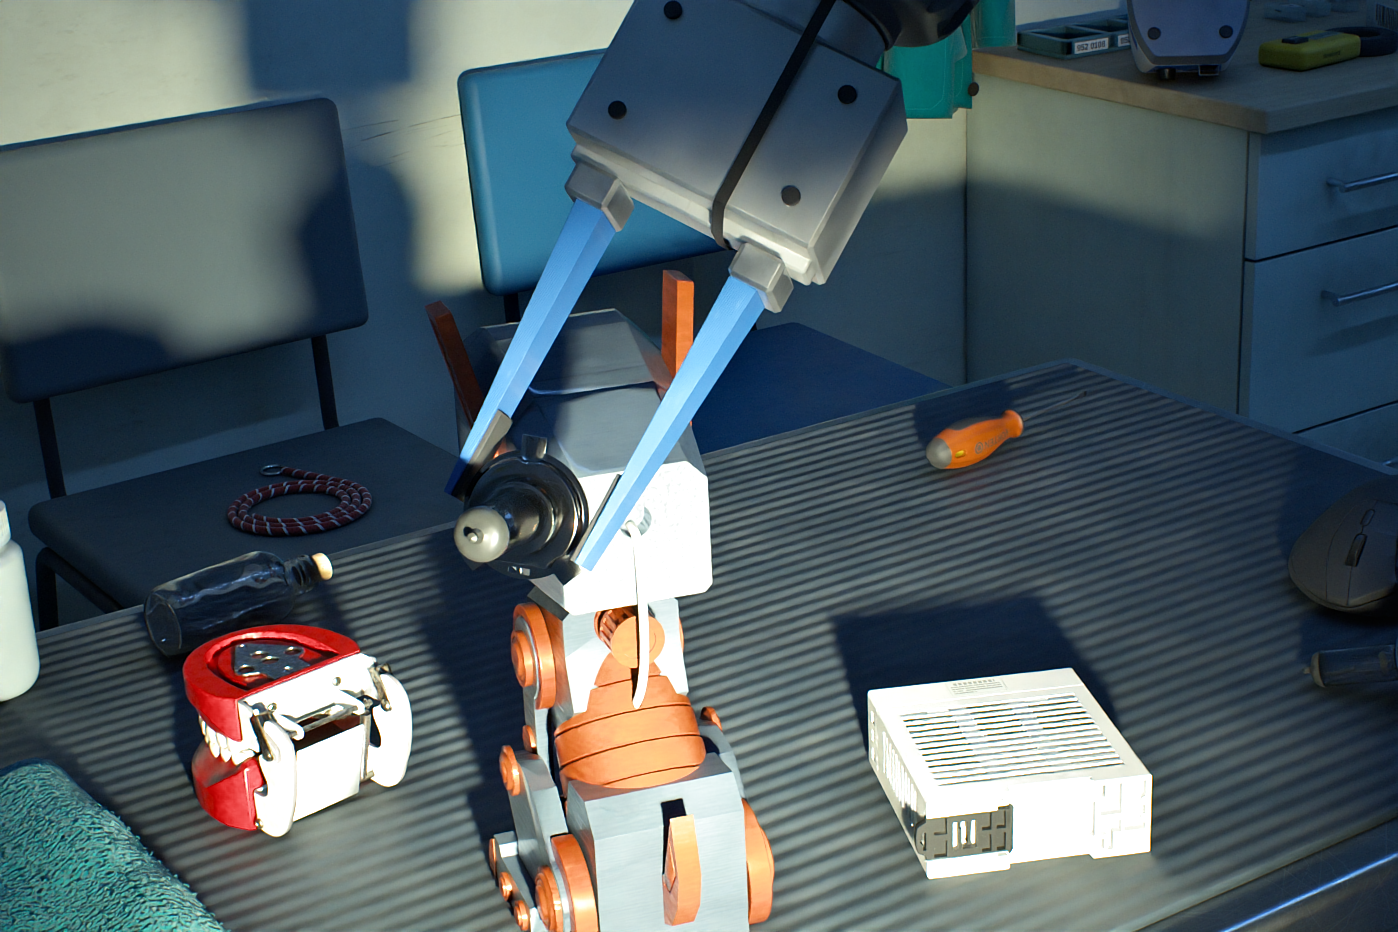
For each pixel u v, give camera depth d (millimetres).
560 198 2725
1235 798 1007
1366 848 972
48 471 2495
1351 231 2814
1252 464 1381
